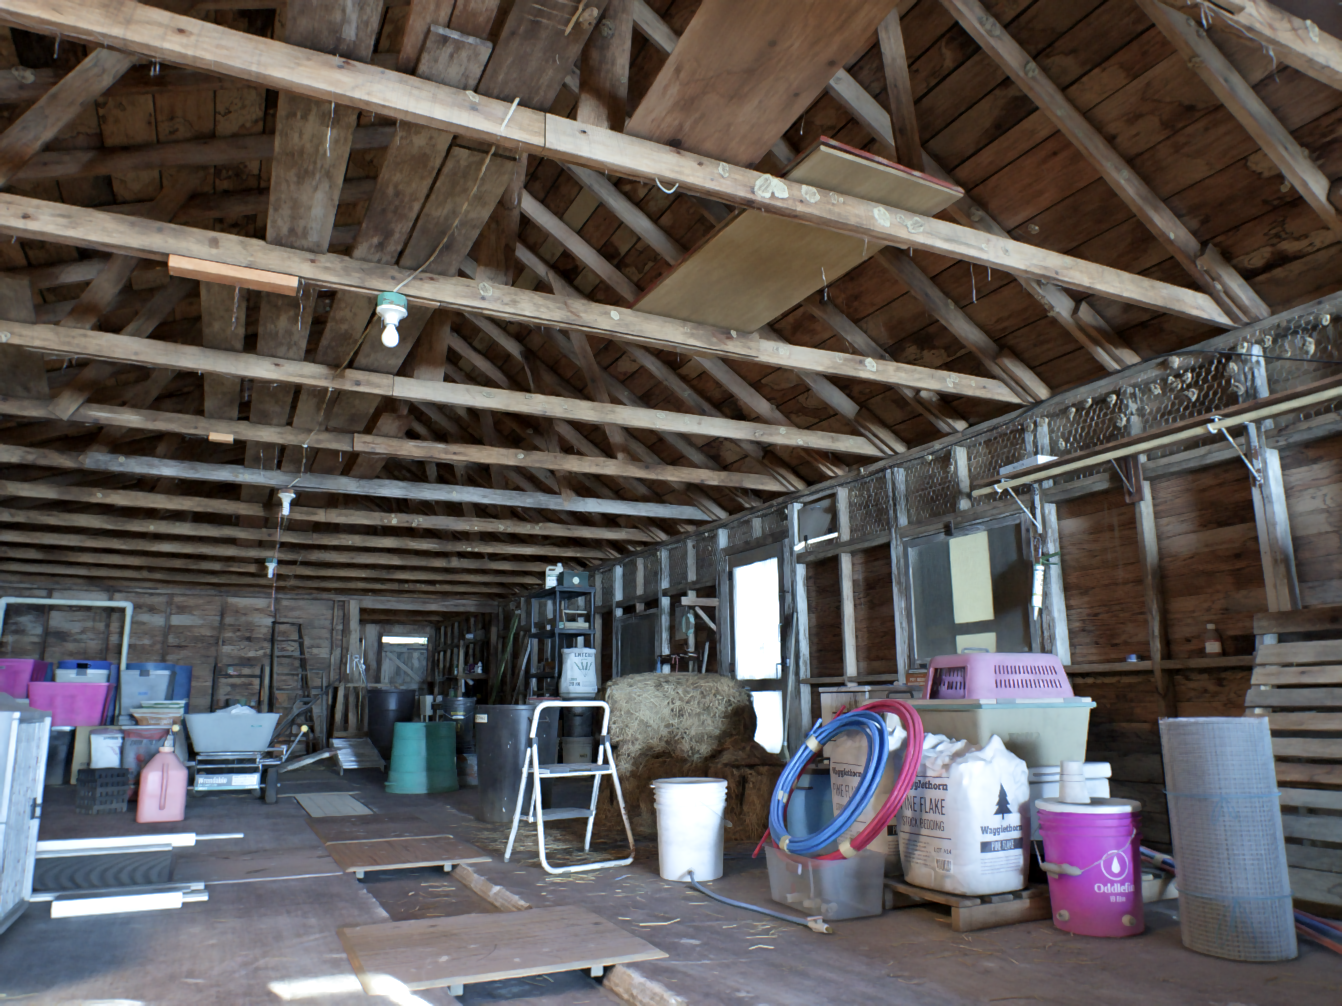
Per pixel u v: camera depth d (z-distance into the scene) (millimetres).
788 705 6904
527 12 2325
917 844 3079
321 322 7795
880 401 5984
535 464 6366
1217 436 4138
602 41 2950
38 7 2161
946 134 4196
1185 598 4316
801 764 3585
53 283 5357
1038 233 4362
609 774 5667
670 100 2678
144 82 4000
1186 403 4395
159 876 3799
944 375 4908
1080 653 4826
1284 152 3387
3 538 9029
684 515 8241
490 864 4122
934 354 5378
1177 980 2307
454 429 9952
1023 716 3553
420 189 3125
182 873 3877
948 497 5825
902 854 3148
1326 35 2391
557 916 3054
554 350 7637
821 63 2524
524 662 13074
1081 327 4533
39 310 5802
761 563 7669
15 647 11996
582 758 8911
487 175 3049
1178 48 3281
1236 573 4103
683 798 3758
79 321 4318
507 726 5647
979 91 3946
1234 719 2621
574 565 11506
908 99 3475
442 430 10387
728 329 4323
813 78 2585
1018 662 3662
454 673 16422
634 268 6199
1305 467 3869
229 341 4404
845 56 2496
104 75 3355
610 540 10430
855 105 4167
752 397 6571
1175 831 2677
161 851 4454
